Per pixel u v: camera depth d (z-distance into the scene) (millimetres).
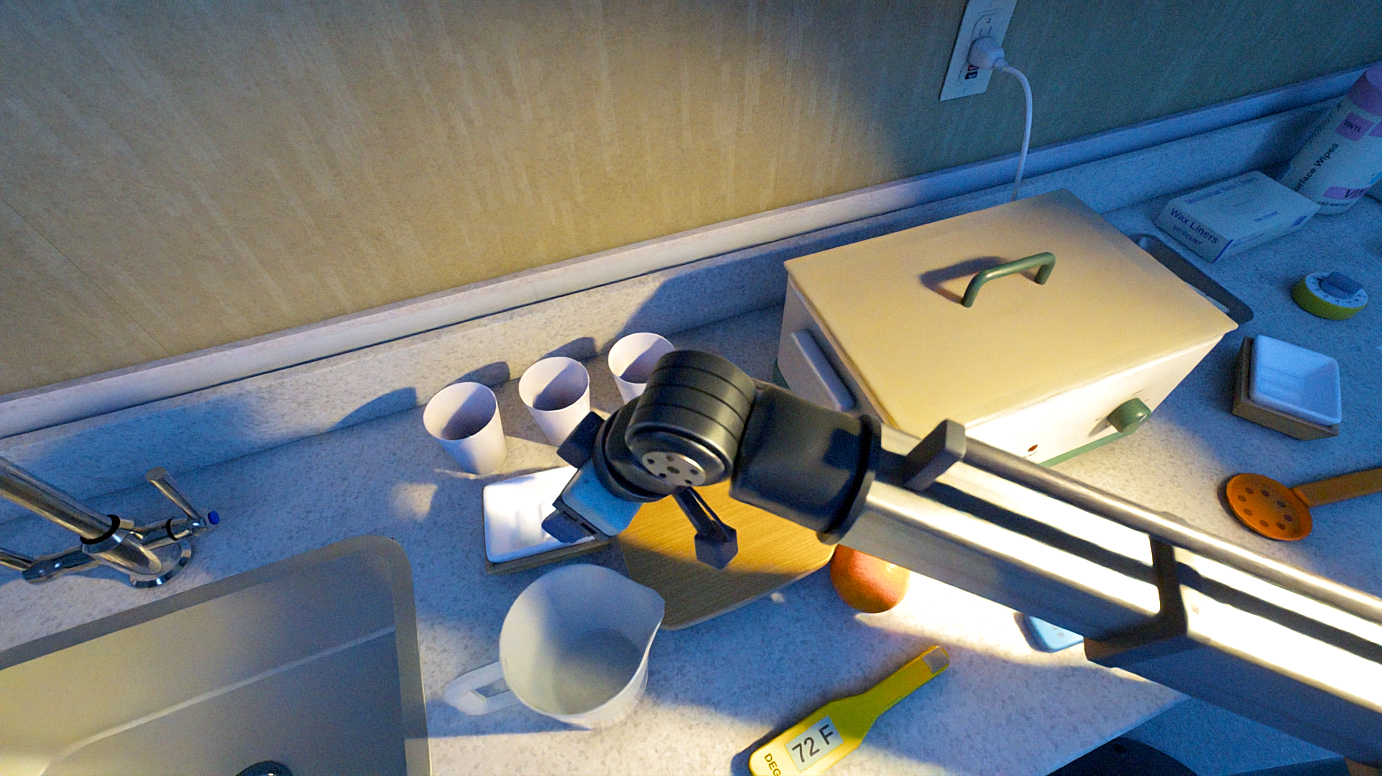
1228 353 836
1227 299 870
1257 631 352
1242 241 935
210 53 474
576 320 759
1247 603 361
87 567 584
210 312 621
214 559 641
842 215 850
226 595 617
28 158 482
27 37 434
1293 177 1029
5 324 562
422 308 700
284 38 483
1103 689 574
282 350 674
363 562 662
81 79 459
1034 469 327
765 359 820
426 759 531
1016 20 731
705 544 444
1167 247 934
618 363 728
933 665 570
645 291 767
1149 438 749
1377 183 1044
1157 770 1270
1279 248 974
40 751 673
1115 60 840
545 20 543
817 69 679
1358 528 679
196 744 695
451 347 716
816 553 588
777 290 859
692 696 567
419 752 534
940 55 726
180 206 542
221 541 653
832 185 813
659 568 577
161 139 502
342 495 688
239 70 487
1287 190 993
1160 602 356
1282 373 783
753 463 350
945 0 676
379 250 641
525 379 688
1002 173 910
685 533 599
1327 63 1030
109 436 633
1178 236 980
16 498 504
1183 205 967
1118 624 370
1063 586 354
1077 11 755
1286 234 993
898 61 711
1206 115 990
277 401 678
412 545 653
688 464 350
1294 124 1048
